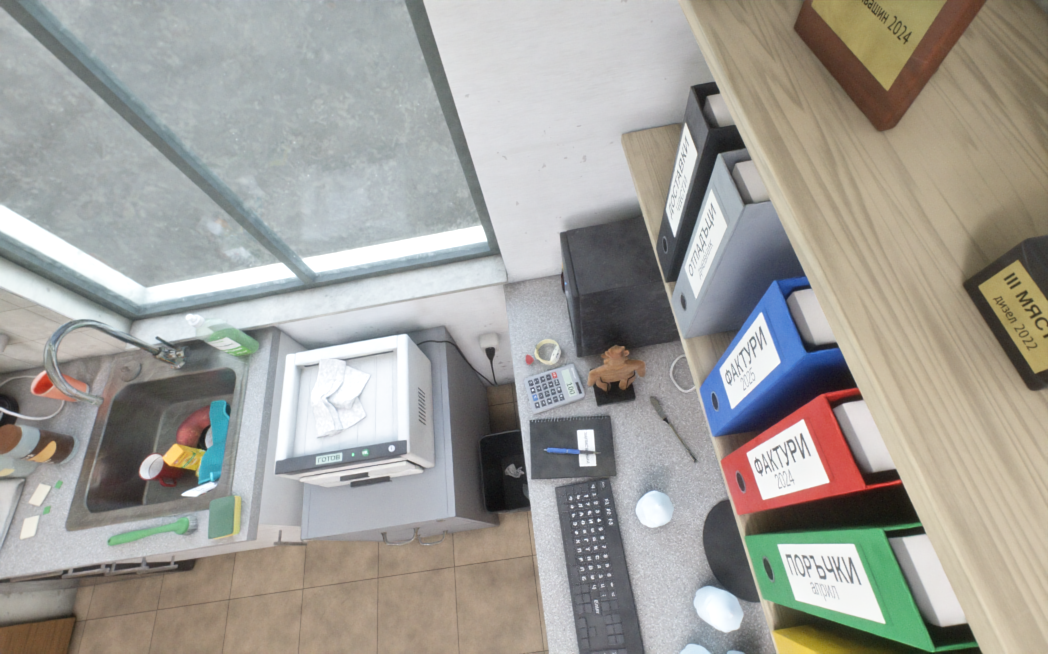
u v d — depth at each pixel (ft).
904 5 1.089
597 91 2.815
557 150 3.189
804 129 1.299
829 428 1.177
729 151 1.557
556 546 3.570
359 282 4.630
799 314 1.340
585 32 2.482
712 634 3.215
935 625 1.106
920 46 1.079
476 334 5.604
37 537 4.118
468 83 2.658
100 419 4.541
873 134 1.262
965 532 0.854
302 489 4.782
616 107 2.936
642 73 2.745
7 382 4.880
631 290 3.172
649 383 4.022
